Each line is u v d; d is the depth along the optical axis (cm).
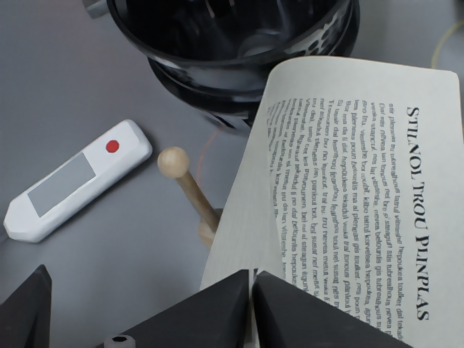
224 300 12.1
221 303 11.9
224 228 26.7
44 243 38.7
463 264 33.1
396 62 37.3
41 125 40.9
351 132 33.7
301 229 33.5
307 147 32.8
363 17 38.5
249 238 23.0
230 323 11.4
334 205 33.7
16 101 41.8
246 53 39.4
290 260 33.5
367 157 34.0
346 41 32.8
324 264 33.6
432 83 34.6
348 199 33.7
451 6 37.6
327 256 33.6
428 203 33.8
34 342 24.4
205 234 33.9
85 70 41.3
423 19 37.7
